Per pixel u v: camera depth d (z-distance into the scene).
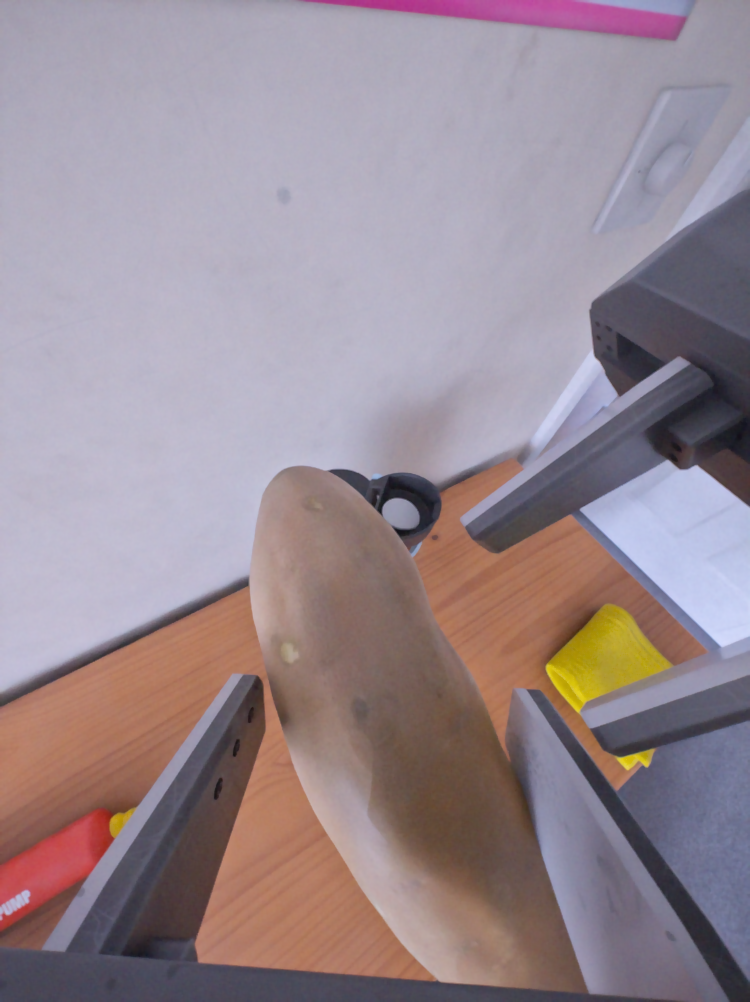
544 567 0.510
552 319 0.397
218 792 0.069
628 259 0.385
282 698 0.089
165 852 0.054
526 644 0.450
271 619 0.093
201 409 0.254
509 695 0.417
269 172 0.173
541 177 0.252
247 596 0.460
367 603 0.089
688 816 1.036
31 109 0.126
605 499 1.464
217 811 0.070
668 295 0.069
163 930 0.053
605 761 0.388
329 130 0.172
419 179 0.211
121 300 0.181
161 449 0.262
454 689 0.084
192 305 0.200
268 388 0.270
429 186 0.217
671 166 0.278
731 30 0.242
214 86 0.143
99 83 0.129
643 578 1.443
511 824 0.078
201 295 0.198
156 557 0.357
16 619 0.320
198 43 0.133
